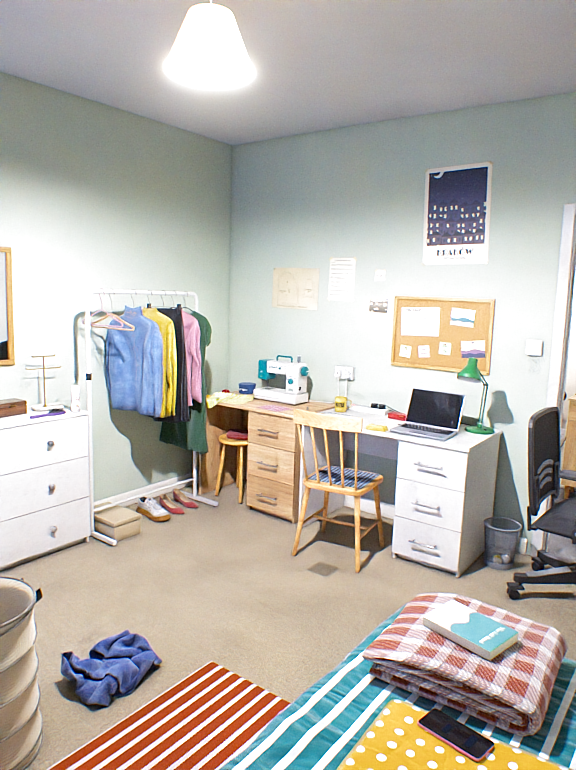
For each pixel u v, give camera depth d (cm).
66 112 341.0
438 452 317.1
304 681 228.4
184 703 212.5
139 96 345.0
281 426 383.9
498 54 267.7
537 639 144.7
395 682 139.3
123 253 385.7
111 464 397.1
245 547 349.6
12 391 334.5
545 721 129.4
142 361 367.8
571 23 233.4
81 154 352.3
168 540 355.5
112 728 198.3
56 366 355.5
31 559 322.2
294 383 407.8
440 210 362.2
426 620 149.4
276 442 387.7
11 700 173.0
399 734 123.6
